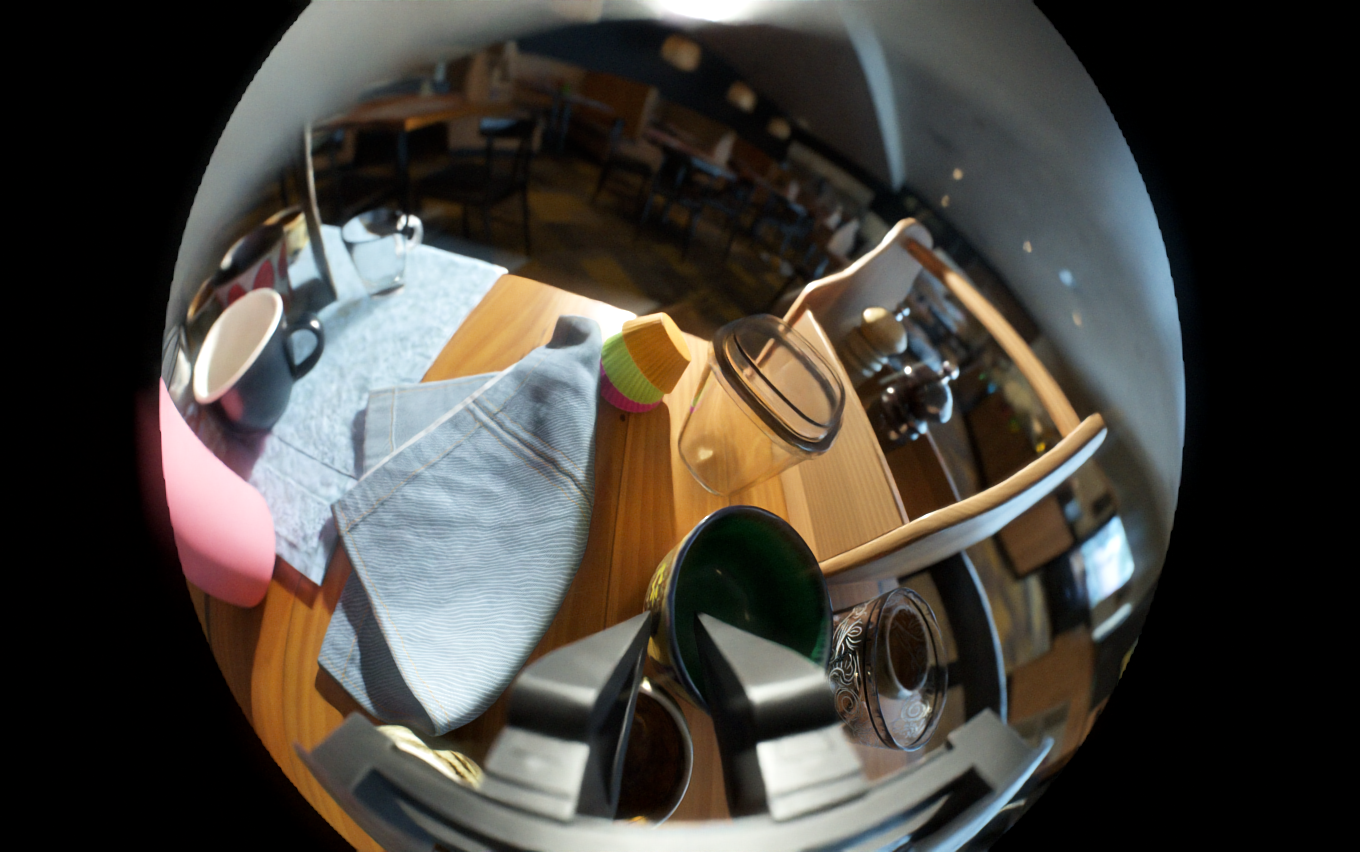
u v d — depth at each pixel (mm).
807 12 1572
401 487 129
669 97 4677
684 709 129
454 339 208
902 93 2396
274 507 78
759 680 53
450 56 1990
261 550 54
